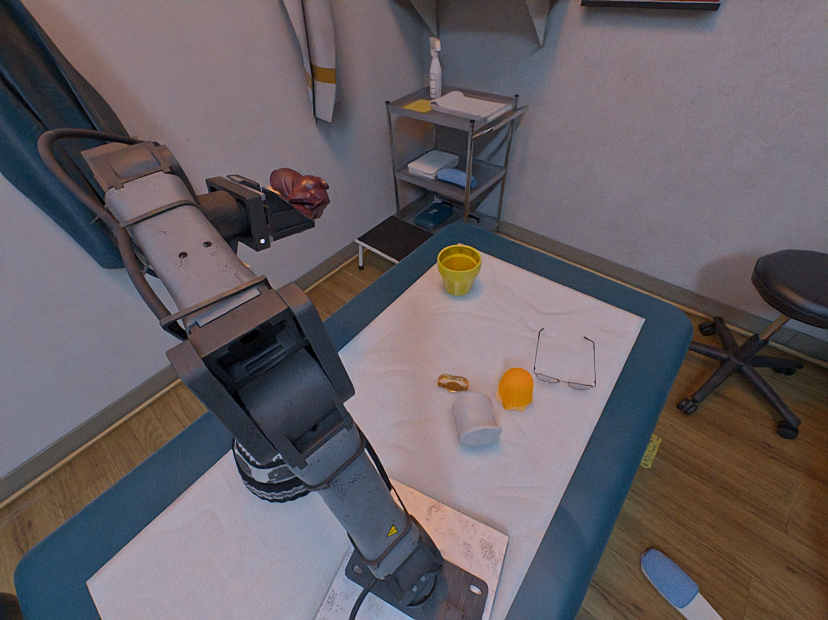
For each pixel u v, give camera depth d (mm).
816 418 1305
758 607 967
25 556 545
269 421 244
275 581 497
